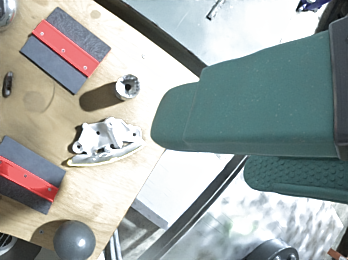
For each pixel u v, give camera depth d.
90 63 0.242
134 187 0.286
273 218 0.411
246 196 0.371
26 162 0.228
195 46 0.288
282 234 0.434
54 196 0.242
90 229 0.244
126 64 0.264
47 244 0.249
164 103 0.088
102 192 0.271
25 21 0.212
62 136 0.246
